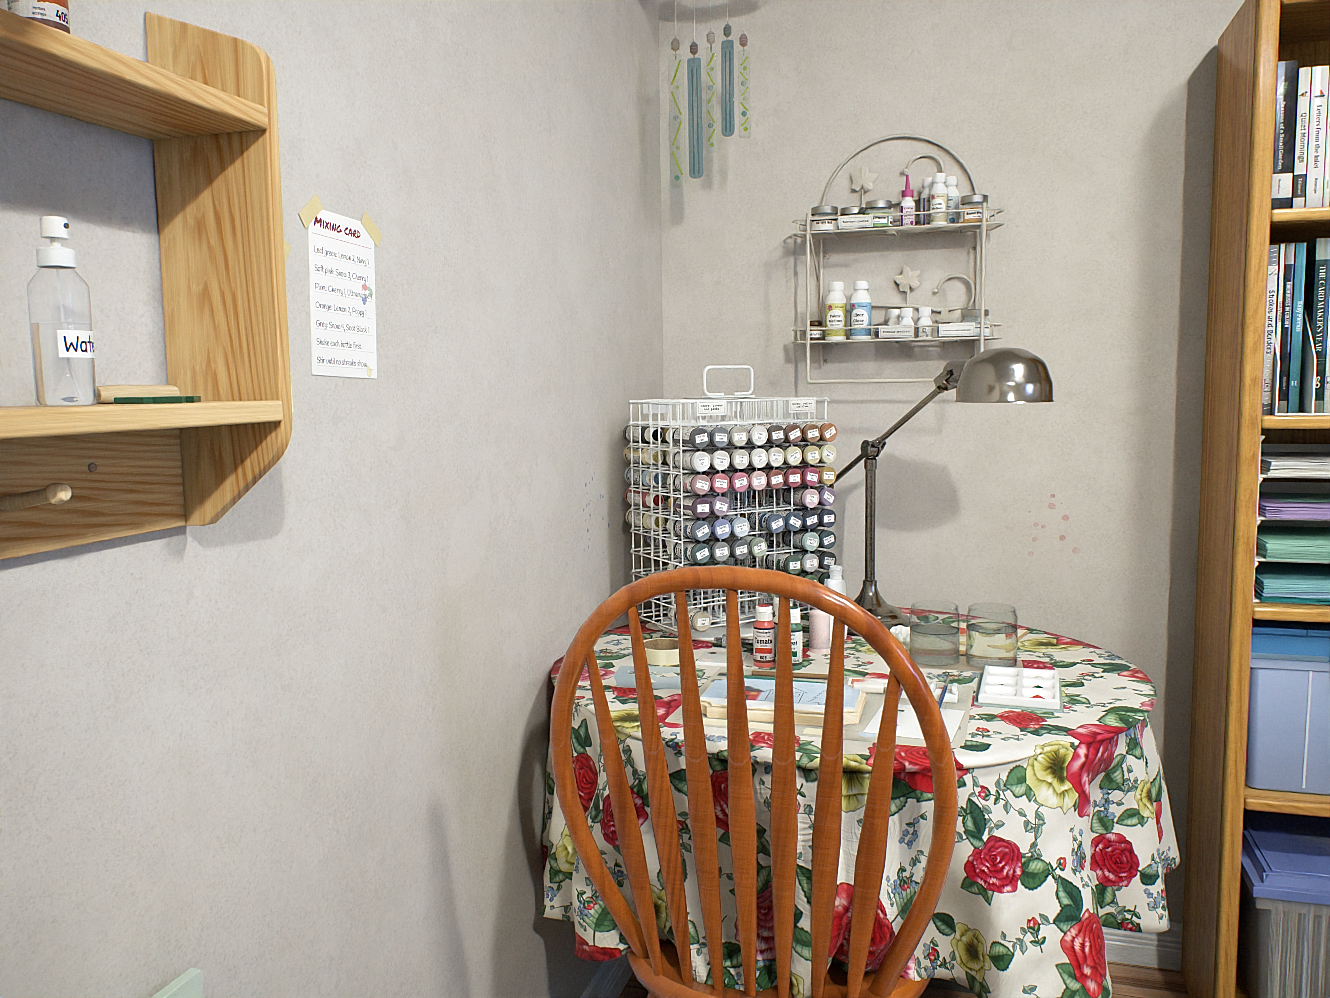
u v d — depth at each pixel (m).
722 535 1.884
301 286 1.119
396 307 1.300
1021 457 2.180
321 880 1.172
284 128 1.088
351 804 1.226
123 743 0.897
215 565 1.001
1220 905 1.846
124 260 0.889
